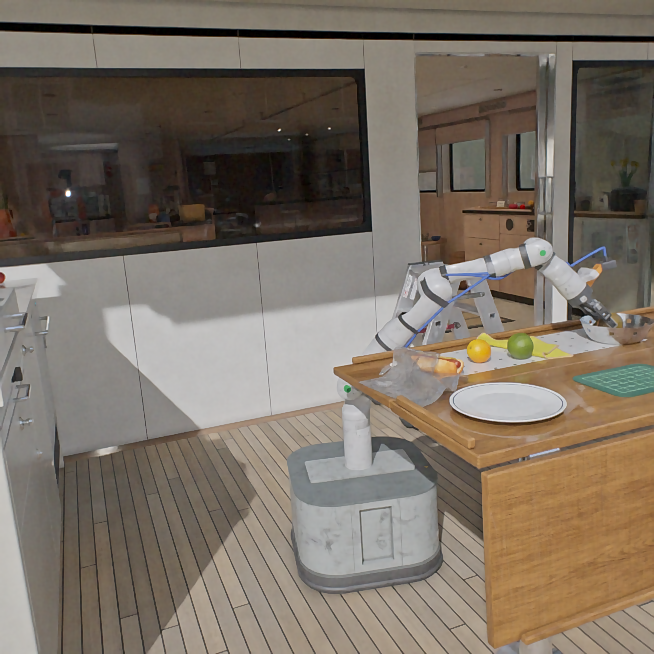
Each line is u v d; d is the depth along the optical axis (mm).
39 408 2184
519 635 1268
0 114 5215
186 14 3012
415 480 2030
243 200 11577
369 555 1991
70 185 9233
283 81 4402
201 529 2401
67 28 2845
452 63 4136
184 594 2026
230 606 1953
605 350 1830
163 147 8612
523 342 1759
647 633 1738
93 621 1930
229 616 1908
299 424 3373
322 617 1877
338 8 3271
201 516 2496
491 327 3278
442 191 7798
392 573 1989
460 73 4579
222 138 9165
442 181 7768
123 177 8496
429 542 2014
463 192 7383
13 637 1323
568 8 3625
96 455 3149
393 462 2144
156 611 1954
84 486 2823
